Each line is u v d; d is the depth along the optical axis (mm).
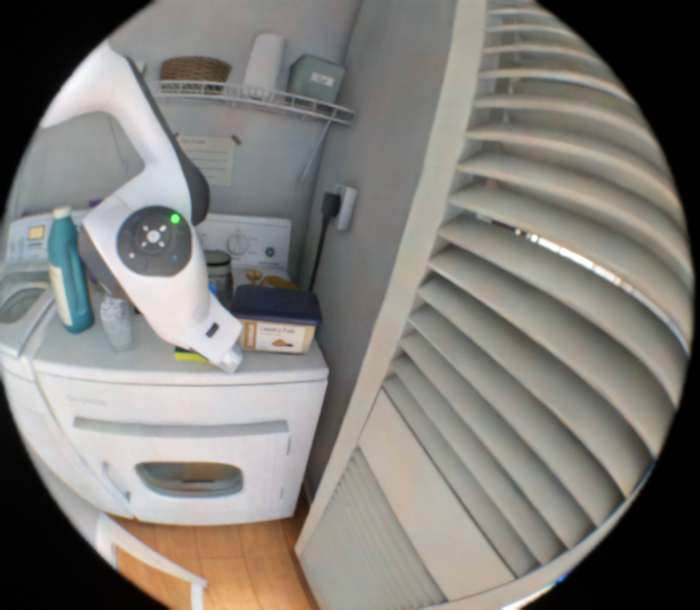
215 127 828
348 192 695
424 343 273
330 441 832
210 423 510
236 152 905
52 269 330
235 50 693
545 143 134
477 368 202
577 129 141
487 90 184
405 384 276
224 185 948
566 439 129
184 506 594
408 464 262
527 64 160
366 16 660
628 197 93
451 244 251
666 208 73
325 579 493
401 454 275
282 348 544
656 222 71
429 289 257
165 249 189
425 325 259
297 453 671
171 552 598
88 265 192
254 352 541
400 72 504
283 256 968
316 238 1028
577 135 120
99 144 651
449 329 242
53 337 358
